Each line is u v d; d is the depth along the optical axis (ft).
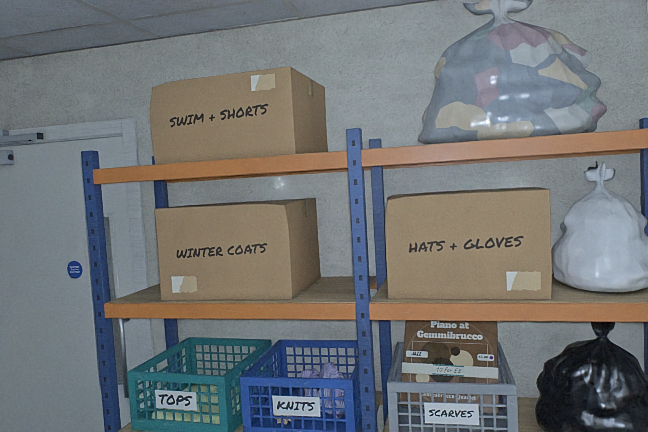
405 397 5.811
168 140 5.514
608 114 5.743
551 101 4.620
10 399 8.012
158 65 7.004
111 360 5.764
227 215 5.390
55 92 7.420
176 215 5.522
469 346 5.849
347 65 6.394
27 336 7.849
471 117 4.839
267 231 5.304
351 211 4.949
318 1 5.911
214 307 5.359
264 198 6.778
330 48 6.430
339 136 6.482
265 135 5.209
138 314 5.581
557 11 5.791
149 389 5.740
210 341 6.916
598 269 4.723
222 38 6.758
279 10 6.192
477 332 5.894
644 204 5.556
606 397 4.738
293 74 5.171
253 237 5.340
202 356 6.976
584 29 5.739
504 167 6.043
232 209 5.375
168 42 6.945
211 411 5.561
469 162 6.031
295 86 5.213
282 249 5.287
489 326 5.882
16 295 7.843
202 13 6.104
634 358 5.009
